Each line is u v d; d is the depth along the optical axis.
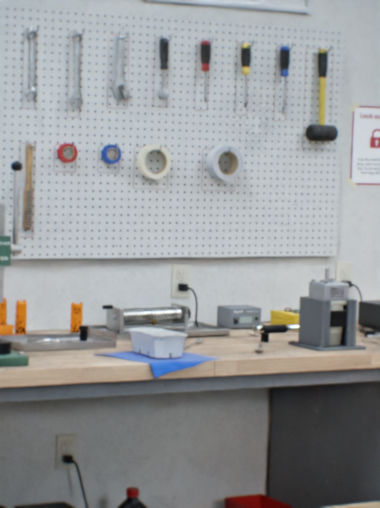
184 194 4.997
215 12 5.029
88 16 4.785
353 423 4.784
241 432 5.202
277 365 4.341
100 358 4.214
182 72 4.959
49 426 4.857
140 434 5.016
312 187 5.233
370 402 4.703
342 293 4.568
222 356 4.328
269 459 5.265
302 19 5.192
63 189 4.790
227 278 5.129
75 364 4.085
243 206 5.108
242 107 5.077
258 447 5.240
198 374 4.219
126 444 4.994
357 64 5.313
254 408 5.220
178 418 5.080
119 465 4.988
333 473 4.884
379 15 5.341
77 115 4.793
